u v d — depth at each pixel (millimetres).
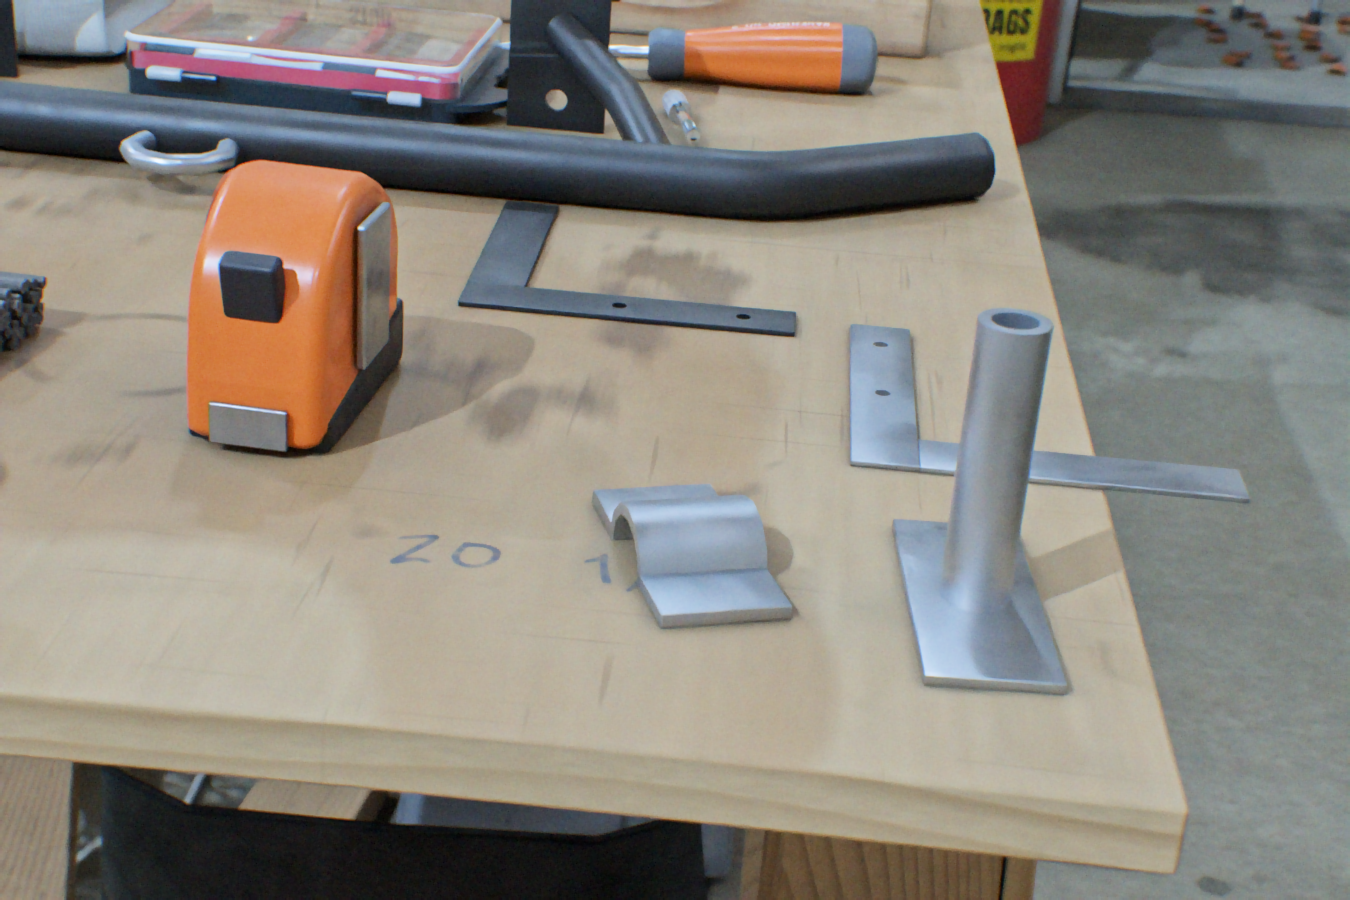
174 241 716
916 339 680
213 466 559
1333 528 2328
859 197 786
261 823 971
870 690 477
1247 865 1734
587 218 770
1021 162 3555
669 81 955
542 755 450
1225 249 3196
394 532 532
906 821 449
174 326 647
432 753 452
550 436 592
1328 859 1751
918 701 474
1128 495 2369
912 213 801
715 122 899
